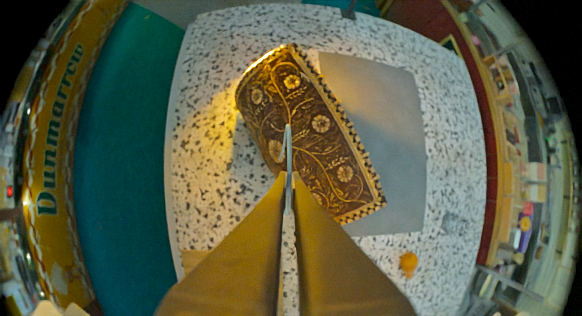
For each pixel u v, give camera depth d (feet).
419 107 1.491
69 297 3.027
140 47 3.424
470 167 1.605
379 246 1.698
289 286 1.730
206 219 1.622
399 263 1.735
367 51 1.410
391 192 1.612
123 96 3.713
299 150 1.006
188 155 1.538
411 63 1.418
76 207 4.142
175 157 1.535
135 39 3.310
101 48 3.055
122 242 4.369
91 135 3.810
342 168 0.949
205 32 1.329
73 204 4.050
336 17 1.329
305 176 1.052
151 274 4.523
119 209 4.225
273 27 1.355
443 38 1.727
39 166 2.006
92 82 3.420
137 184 4.148
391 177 1.593
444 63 1.389
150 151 4.041
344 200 0.995
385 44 1.386
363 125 1.522
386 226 1.657
